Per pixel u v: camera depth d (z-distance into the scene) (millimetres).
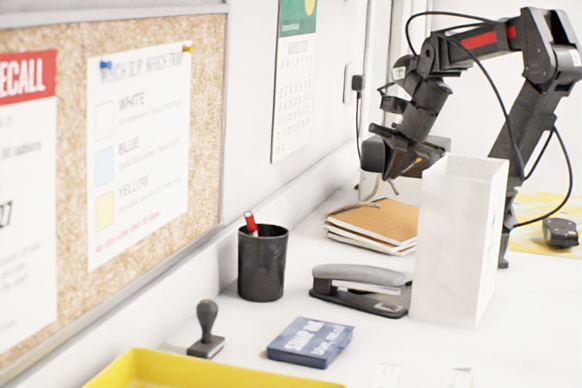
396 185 1689
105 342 885
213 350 998
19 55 684
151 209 976
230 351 1027
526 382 976
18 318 726
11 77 677
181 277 1072
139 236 953
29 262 736
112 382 869
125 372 898
